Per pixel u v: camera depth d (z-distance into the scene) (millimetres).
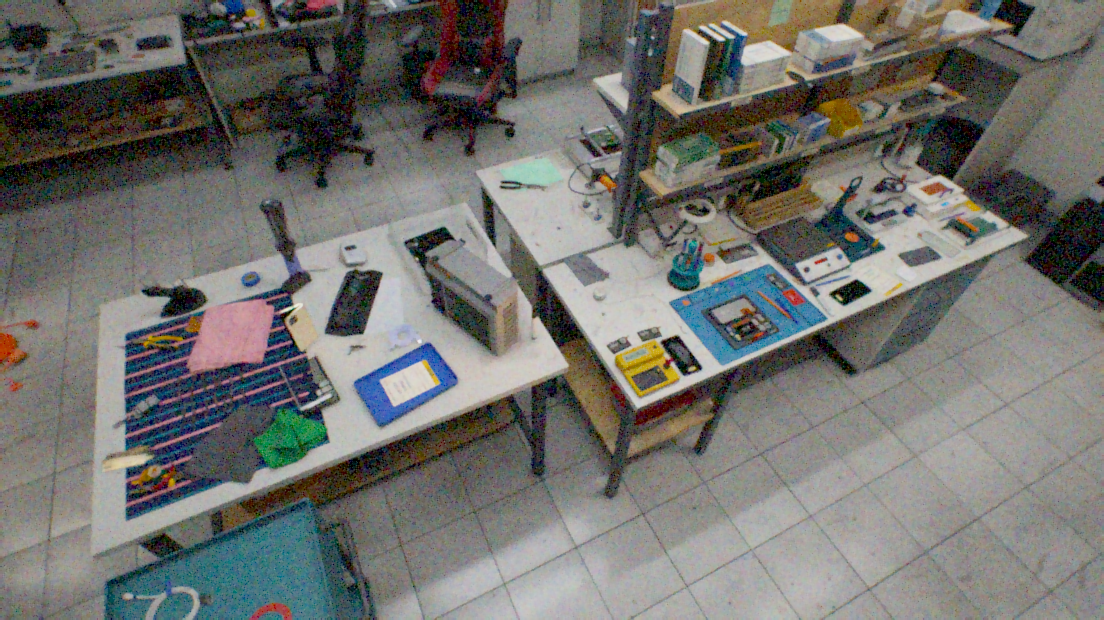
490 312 1635
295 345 1790
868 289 2005
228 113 4117
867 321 2509
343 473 2162
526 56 4383
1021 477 2383
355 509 2256
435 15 4028
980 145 3271
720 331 1866
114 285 3049
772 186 2225
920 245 2176
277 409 1635
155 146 3930
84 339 2803
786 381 2692
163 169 3753
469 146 3866
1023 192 3532
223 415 1620
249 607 1307
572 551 2159
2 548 2139
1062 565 2149
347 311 1873
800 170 2235
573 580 2091
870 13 1899
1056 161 3357
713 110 1644
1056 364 2780
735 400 2618
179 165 3785
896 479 2370
